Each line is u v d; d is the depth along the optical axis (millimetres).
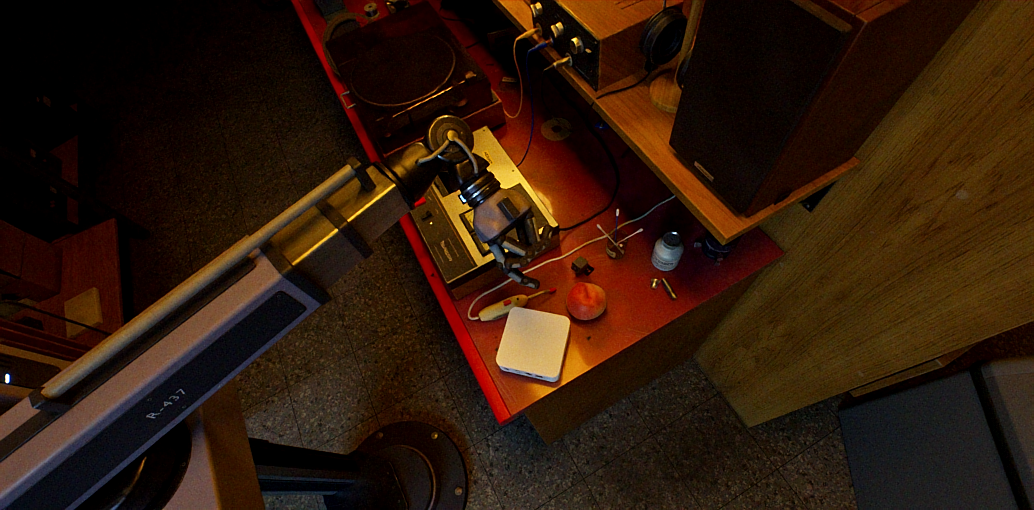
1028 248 540
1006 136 506
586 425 1602
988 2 465
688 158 689
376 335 1861
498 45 1337
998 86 491
